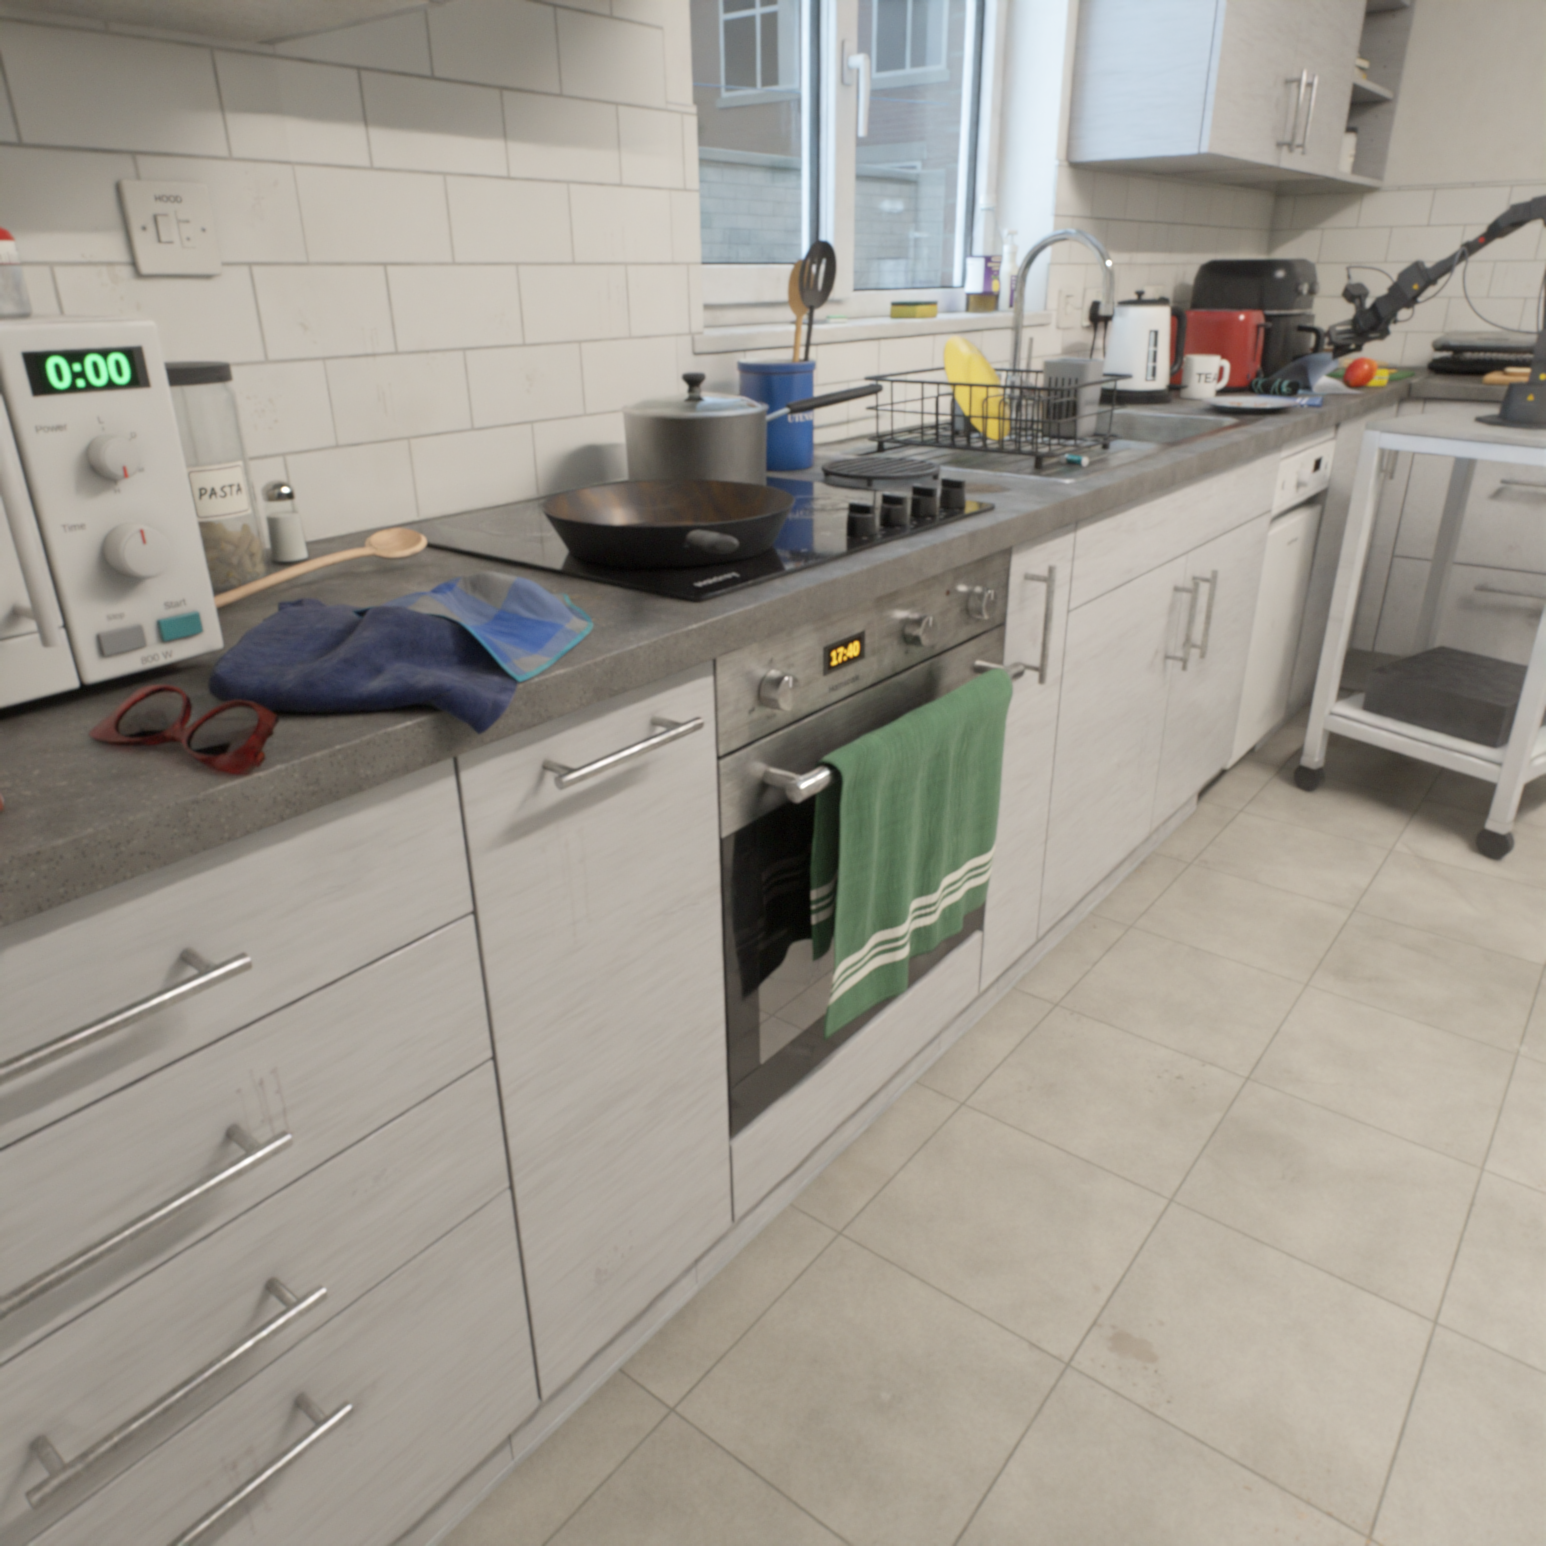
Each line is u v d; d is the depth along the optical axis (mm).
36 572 751
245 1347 795
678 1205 1263
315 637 876
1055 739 1798
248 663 829
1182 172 2879
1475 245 2422
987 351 2494
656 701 1033
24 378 758
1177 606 2098
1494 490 3072
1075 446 1904
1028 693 1670
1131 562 1865
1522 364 3164
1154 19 2374
